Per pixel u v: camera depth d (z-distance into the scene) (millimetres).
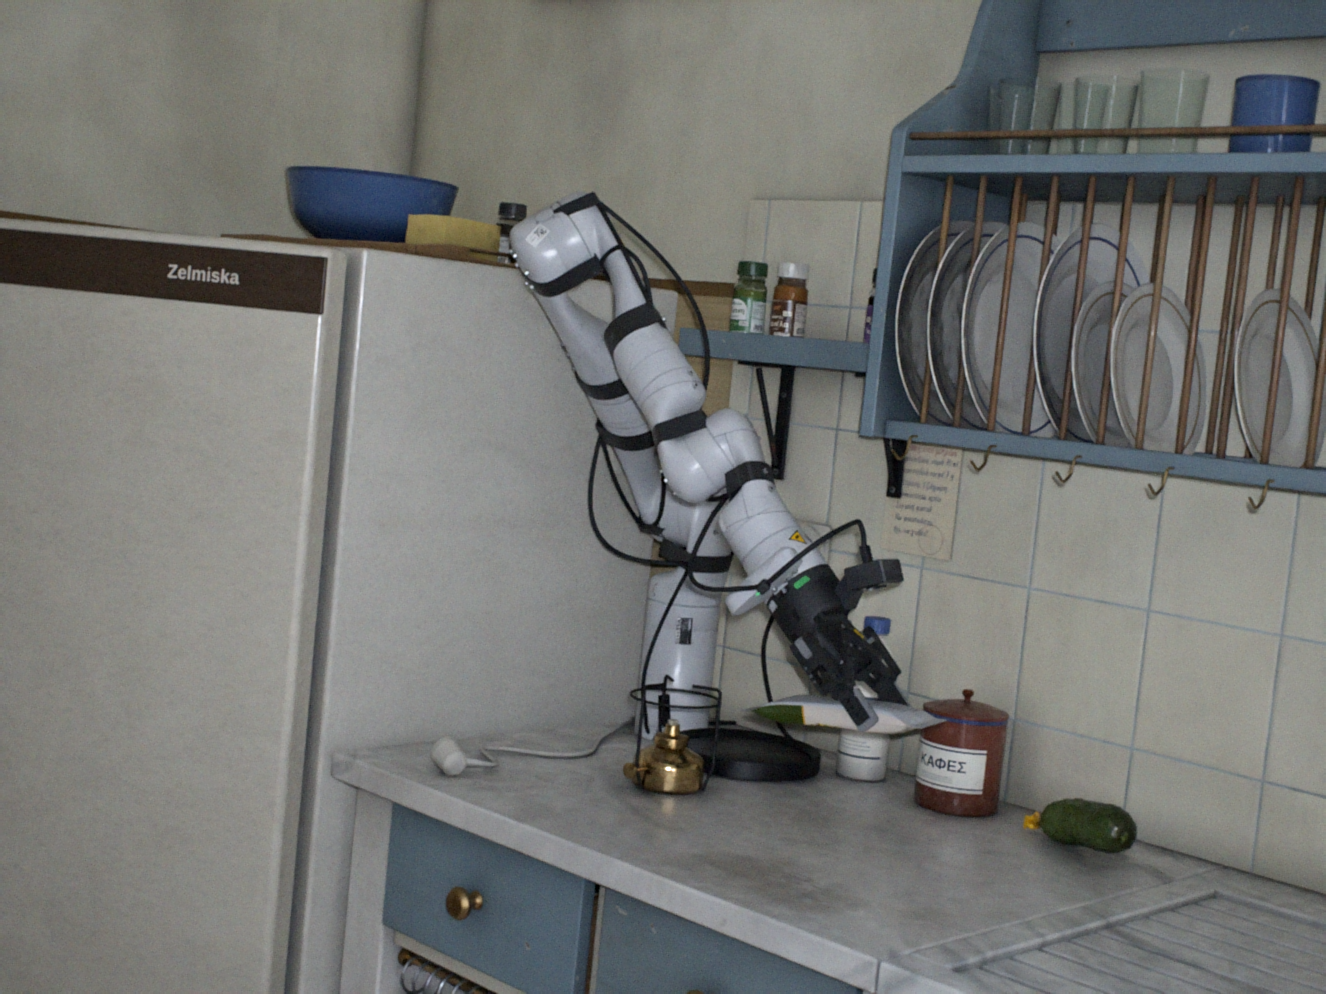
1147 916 1720
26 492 2094
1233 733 1904
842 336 2279
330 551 2054
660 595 2239
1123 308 1777
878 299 1945
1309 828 1845
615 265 1951
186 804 2052
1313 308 1850
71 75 2495
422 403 2102
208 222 2672
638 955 1717
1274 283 1880
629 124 2565
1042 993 1466
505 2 2759
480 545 2191
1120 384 1769
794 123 2351
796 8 2351
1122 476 2000
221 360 2014
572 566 2303
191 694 2044
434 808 1894
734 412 1855
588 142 2624
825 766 2198
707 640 2246
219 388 2017
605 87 2601
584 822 1826
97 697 2079
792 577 1775
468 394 2149
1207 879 1848
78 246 2058
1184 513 1947
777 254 2357
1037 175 1834
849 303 2272
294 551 1999
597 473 2314
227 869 2041
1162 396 1852
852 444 2266
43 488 2087
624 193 2570
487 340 2159
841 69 2297
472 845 1890
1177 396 1867
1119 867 1860
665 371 1880
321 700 2062
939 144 1968
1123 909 1707
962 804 2008
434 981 2066
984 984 1452
